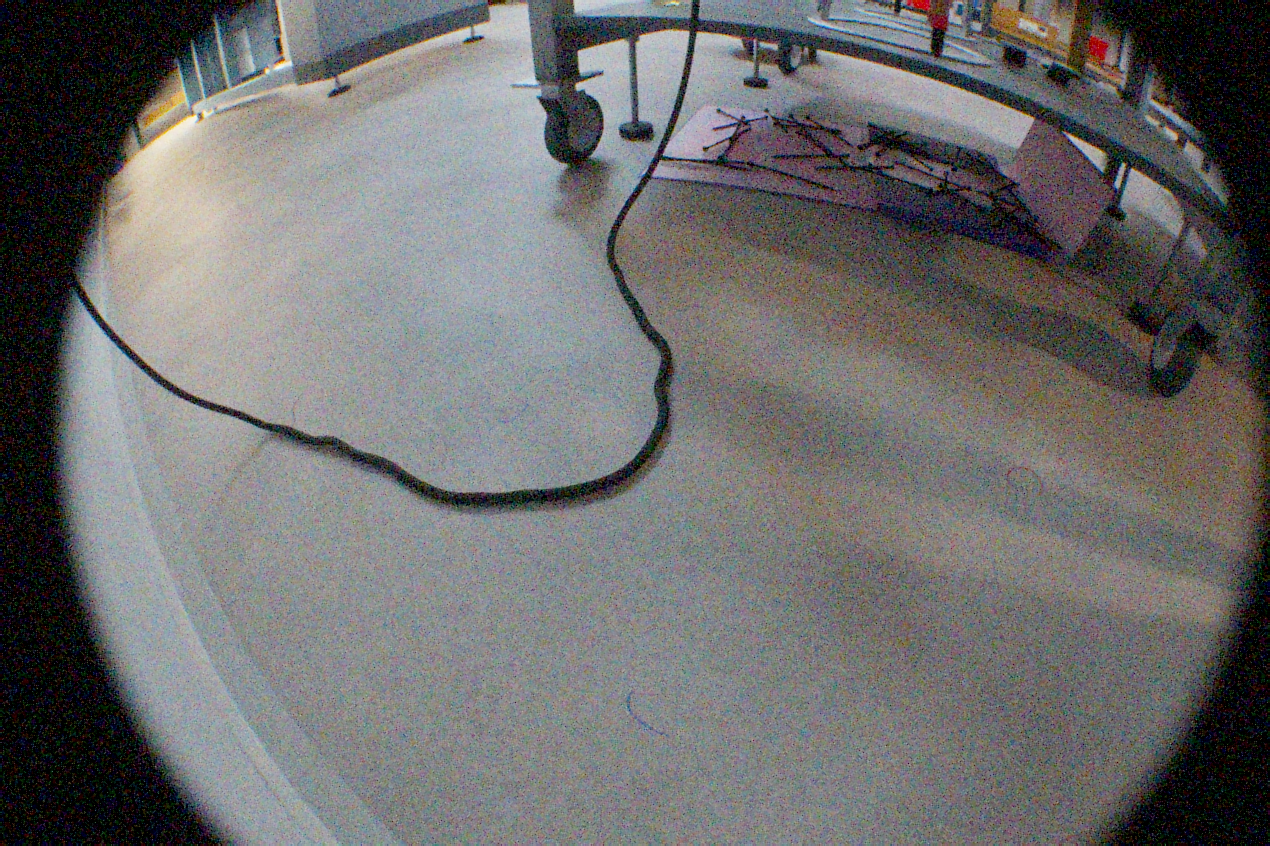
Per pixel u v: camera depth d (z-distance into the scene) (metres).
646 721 0.247
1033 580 0.282
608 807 0.216
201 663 0.181
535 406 0.384
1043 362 0.411
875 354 0.414
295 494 0.334
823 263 0.497
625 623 0.282
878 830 0.199
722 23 0.400
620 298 0.462
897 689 0.249
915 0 3.537
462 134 0.801
